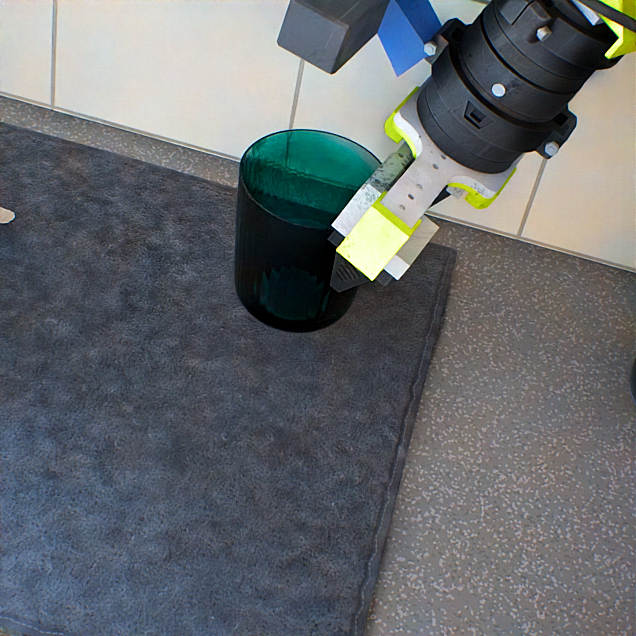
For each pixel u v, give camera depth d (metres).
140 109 0.854
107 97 0.854
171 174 0.838
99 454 0.680
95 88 0.851
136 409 0.704
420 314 0.786
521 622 0.654
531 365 0.777
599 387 0.773
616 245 0.838
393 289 0.797
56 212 0.798
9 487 0.657
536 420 0.748
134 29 0.815
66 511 0.653
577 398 0.764
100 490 0.665
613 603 0.671
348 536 0.669
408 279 0.805
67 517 0.651
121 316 0.748
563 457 0.732
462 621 0.650
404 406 0.734
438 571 0.668
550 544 0.690
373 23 0.620
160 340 0.740
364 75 0.799
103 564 0.635
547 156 0.636
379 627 0.640
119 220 0.802
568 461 0.731
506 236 0.853
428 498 0.698
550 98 0.609
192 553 0.647
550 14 0.571
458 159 0.638
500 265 0.833
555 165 0.809
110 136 0.861
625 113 0.775
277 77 0.814
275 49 0.801
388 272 0.639
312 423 0.716
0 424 0.683
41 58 0.846
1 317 0.734
